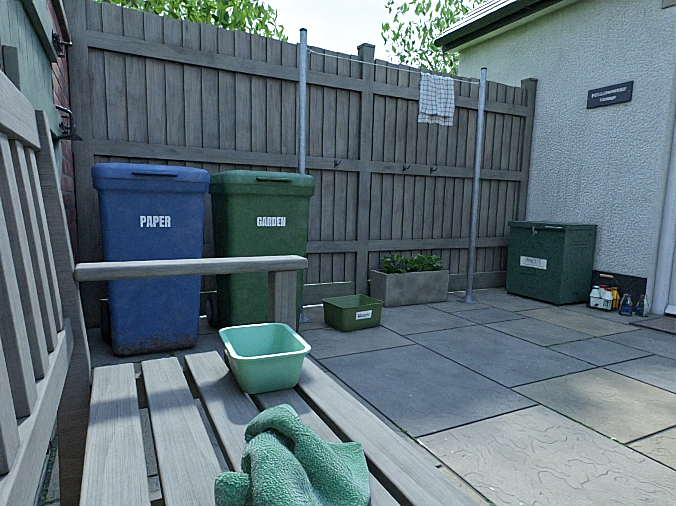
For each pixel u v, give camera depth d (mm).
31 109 661
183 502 464
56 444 1338
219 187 2164
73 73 2288
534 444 1388
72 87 2293
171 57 2486
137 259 1954
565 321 2865
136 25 2416
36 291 523
